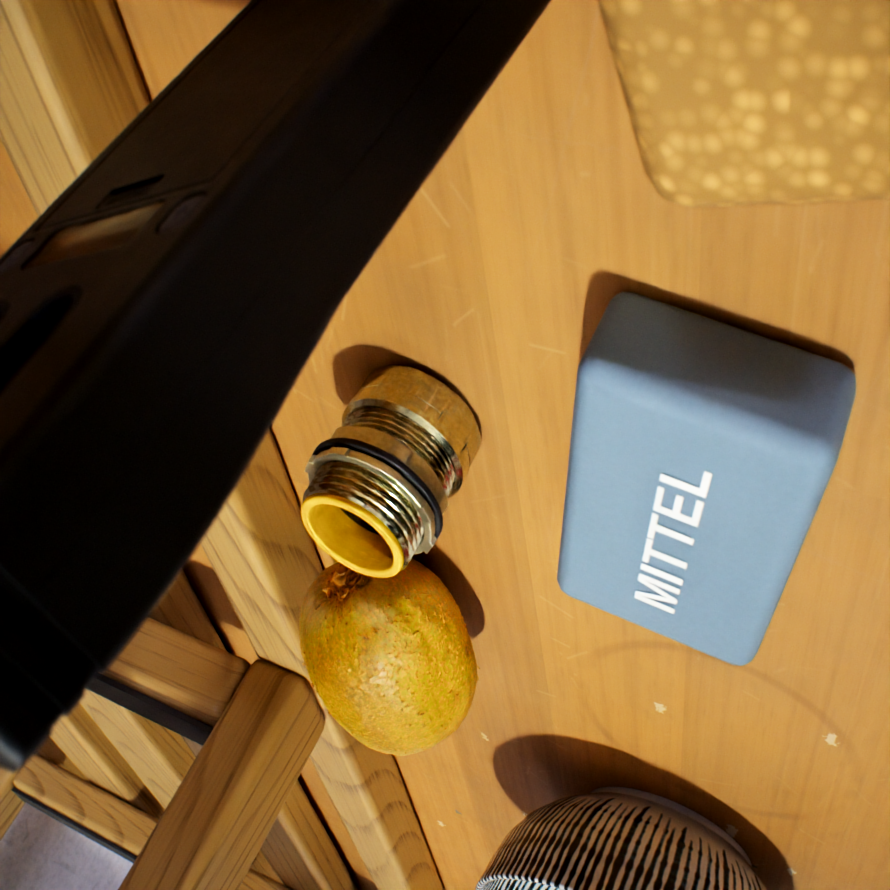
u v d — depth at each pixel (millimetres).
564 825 315
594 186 172
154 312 92
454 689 276
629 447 180
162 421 93
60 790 641
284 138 105
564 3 151
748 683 259
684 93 114
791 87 107
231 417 99
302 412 265
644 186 168
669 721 292
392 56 118
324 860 542
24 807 751
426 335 220
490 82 133
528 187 179
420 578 274
